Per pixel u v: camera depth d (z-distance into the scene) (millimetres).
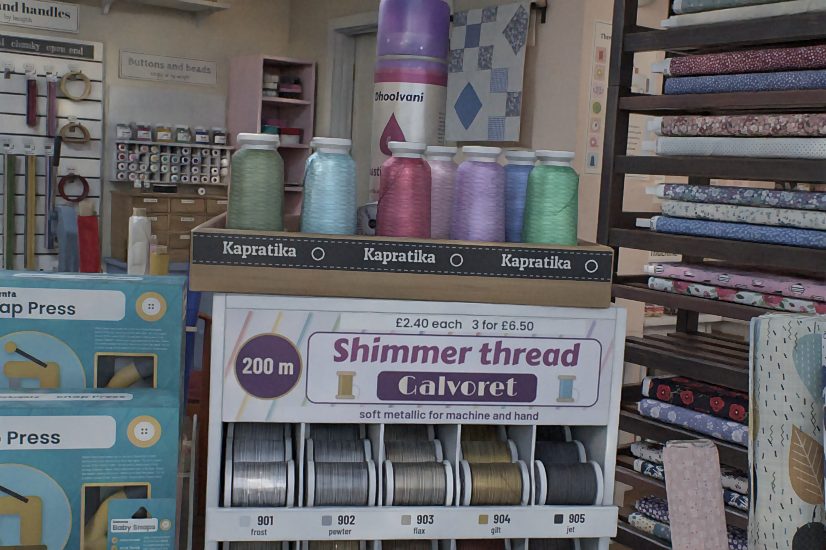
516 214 707
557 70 3919
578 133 3850
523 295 635
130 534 933
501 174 647
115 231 5164
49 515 921
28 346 1008
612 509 650
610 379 653
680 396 1603
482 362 637
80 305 1013
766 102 1447
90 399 947
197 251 612
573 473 651
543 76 3985
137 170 5193
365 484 624
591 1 3808
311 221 636
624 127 1696
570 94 3862
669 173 1595
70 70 5010
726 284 1527
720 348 1685
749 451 939
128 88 5200
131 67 5194
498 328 636
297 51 5640
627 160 1667
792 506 906
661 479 1639
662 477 1636
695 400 1581
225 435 727
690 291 1586
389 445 665
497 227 648
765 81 1460
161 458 939
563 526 645
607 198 1699
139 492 953
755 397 935
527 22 3961
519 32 3998
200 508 3656
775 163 1436
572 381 648
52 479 918
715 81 1533
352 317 620
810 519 903
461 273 629
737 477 1523
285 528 614
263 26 5620
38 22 4898
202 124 5463
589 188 3920
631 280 1758
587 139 3880
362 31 5166
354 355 622
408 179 637
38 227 5009
